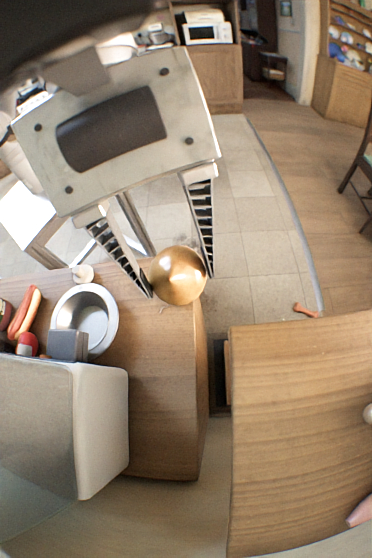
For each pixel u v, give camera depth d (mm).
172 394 313
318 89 1567
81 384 198
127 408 295
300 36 1027
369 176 882
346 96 1340
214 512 175
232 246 1256
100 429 210
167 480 280
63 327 360
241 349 164
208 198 179
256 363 158
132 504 195
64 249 1481
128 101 92
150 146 125
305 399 139
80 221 162
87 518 143
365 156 861
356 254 1096
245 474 123
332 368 143
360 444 109
